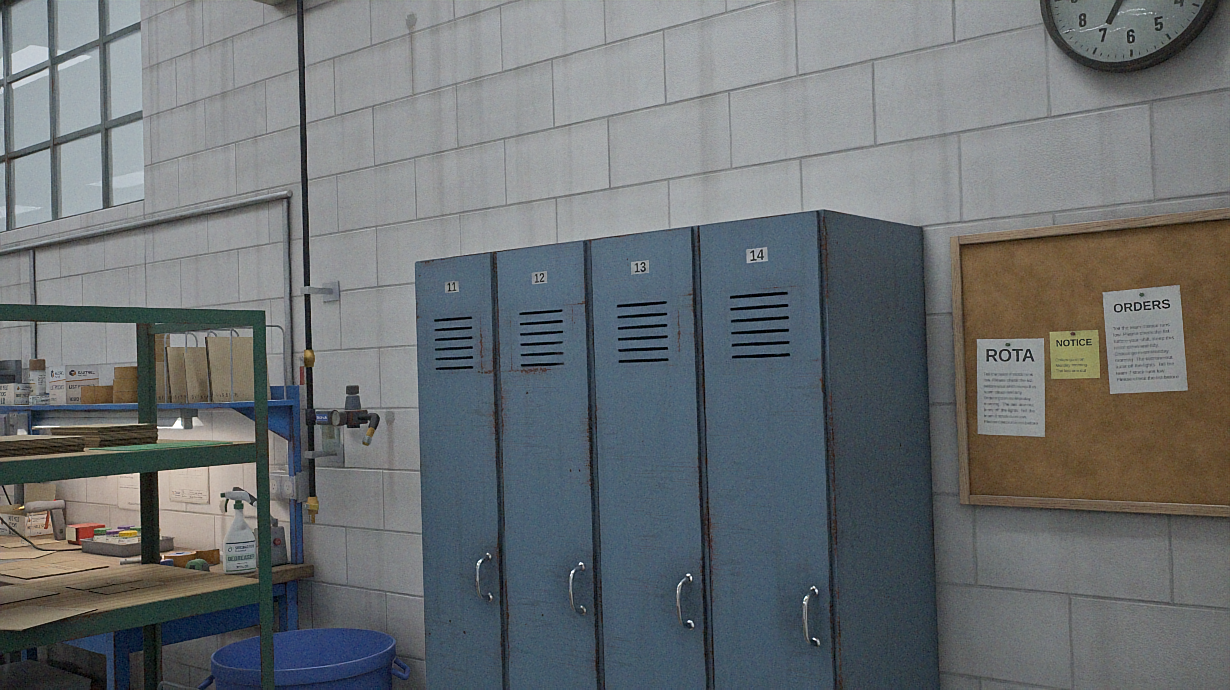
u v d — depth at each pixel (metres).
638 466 2.582
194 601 2.996
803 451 2.318
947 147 2.625
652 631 2.558
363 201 3.929
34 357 5.430
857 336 2.390
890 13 2.713
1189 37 2.279
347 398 3.790
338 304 4.016
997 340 2.537
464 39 3.618
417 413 3.758
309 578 4.122
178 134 4.662
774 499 2.361
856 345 2.385
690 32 3.074
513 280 2.825
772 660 2.364
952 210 2.618
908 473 2.550
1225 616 2.268
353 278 3.964
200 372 4.113
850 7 2.778
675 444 2.518
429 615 3.017
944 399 2.631
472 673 2.917
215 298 4.496
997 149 2.553
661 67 3.134
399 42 3.812
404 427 3.799
